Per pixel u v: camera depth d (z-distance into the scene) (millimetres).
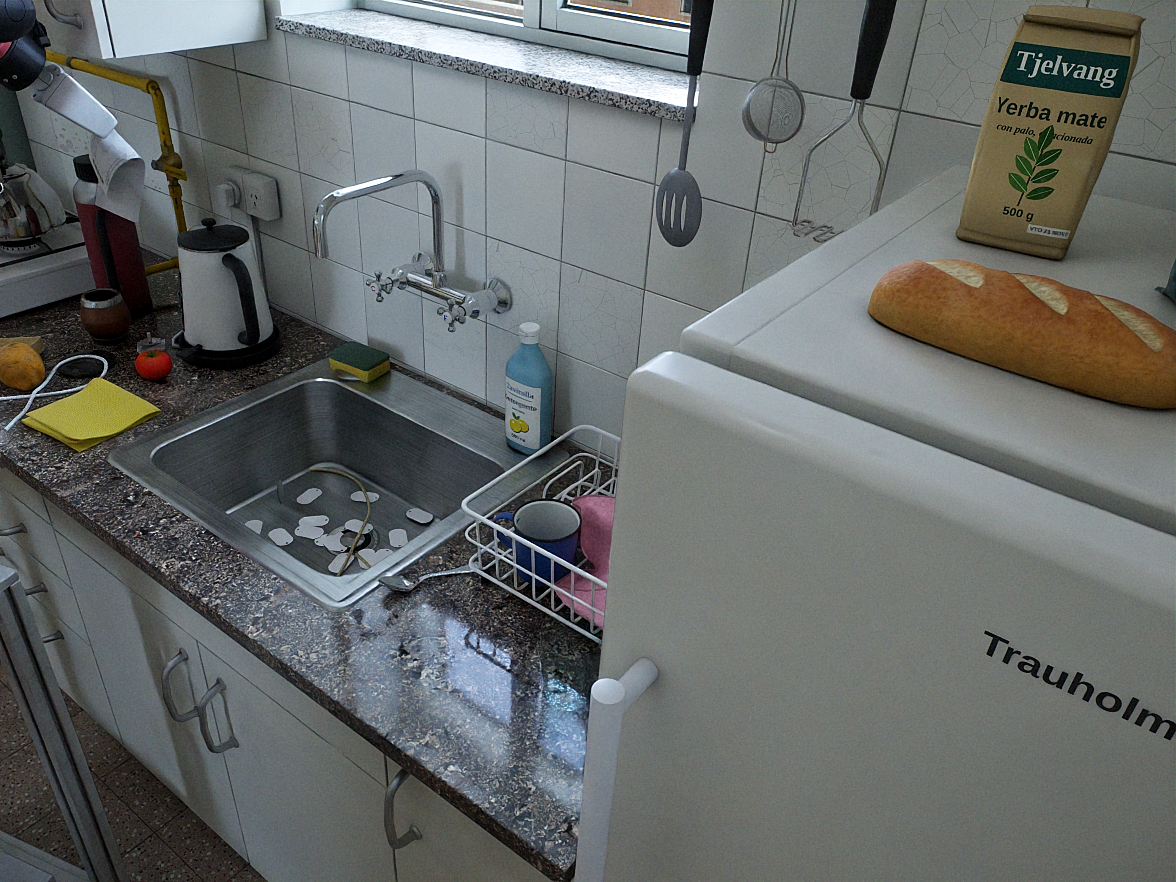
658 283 1285
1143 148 877
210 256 1568
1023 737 473
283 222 1757
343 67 1487
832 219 1093
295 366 1678
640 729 667
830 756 562
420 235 1540
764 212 1143
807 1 1009
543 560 1153
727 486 524
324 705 1060
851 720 540
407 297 1626
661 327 1313
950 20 932
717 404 512
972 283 561
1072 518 436
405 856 1199
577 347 1428
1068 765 464
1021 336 535
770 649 556
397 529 1568
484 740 1003
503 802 939
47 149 2212
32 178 1798
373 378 1642
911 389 528
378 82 1453
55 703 1320
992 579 447
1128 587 409
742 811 635
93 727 2051
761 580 537
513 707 1043
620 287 1328
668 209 1128
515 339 1504
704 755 635
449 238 1501
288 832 1441
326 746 1208
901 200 827
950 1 925
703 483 534
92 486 1344
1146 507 452
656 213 1154
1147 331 519
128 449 1424
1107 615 419
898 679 506
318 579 1200
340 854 1341
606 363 1405
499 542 1288
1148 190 889
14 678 1272
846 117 959
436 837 1117
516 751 993
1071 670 441
